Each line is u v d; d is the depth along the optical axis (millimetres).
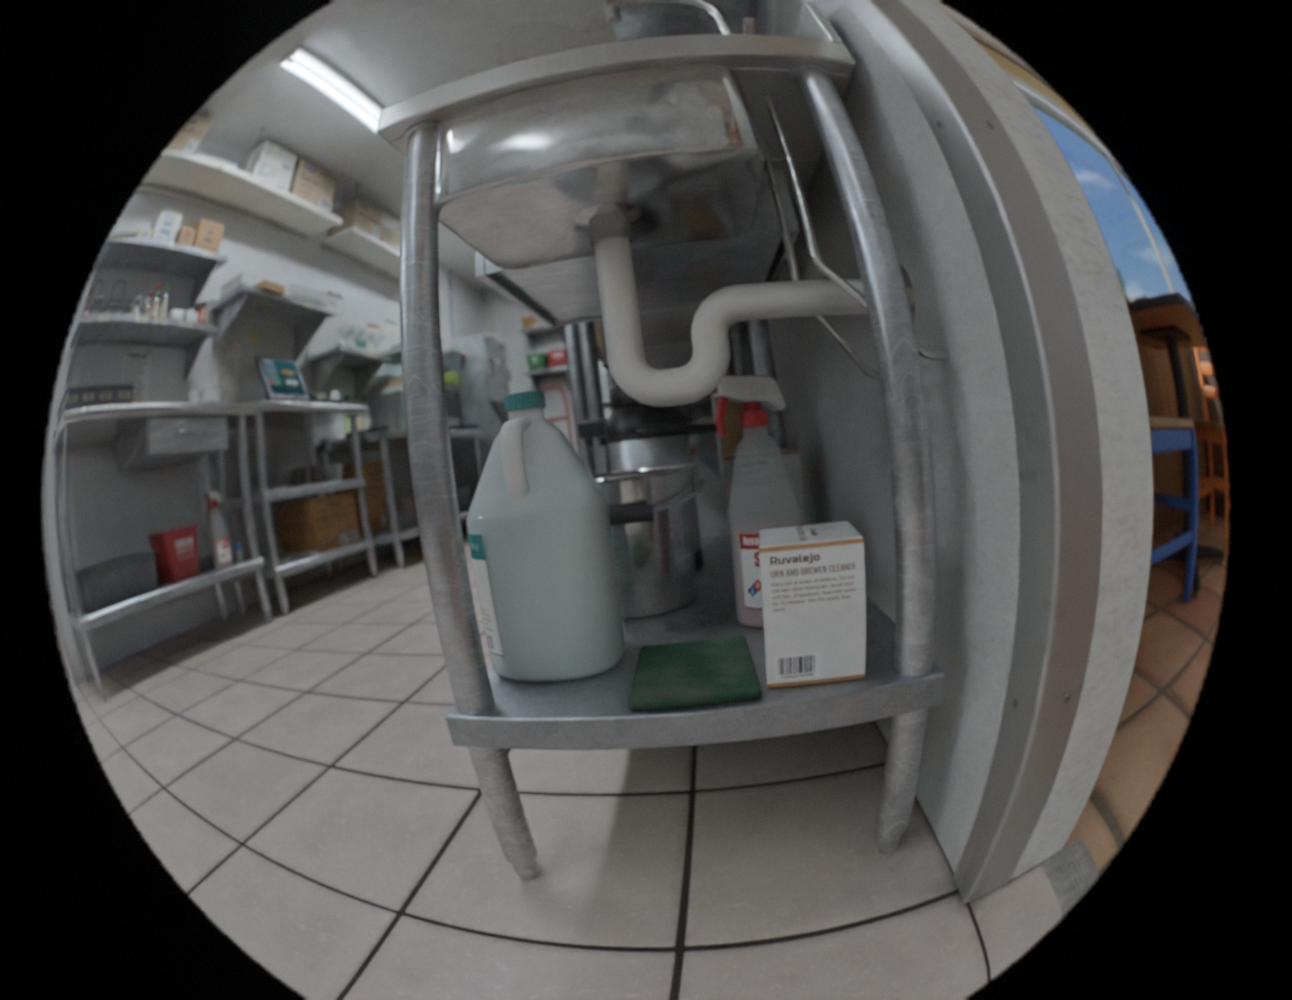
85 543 984
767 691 464
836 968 299
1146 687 486
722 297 516
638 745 455
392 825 609
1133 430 259
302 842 518
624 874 518
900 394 406
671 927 416
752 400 629
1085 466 268
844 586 444
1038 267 256
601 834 604
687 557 769
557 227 548
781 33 540
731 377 621
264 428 2273
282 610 1918
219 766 669
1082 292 254
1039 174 243
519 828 497
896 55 273
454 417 3995
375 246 3074
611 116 400
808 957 329
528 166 414
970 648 432
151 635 1374
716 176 453
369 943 344
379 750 841
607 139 403
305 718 955
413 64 1613
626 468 962
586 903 467
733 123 390
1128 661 276
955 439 444
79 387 711
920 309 467
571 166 412
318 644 1511
